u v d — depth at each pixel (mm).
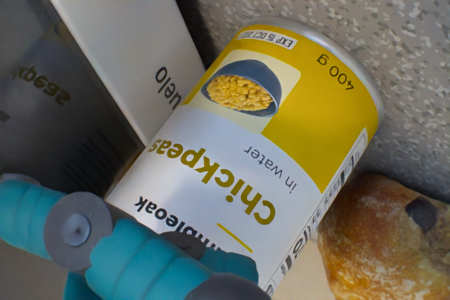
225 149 210
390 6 193
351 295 283
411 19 191
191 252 159
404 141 256
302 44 227
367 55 223
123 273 112
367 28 210
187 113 226
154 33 242
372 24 206
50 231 121
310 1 217
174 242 161
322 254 306
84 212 120
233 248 201
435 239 269
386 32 205
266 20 240
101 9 212
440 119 226
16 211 126
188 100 234
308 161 217
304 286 465
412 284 263
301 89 220
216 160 208
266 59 226
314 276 467
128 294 111
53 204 125
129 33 230
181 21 253
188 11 279
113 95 237
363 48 221
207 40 291
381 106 241
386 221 270
